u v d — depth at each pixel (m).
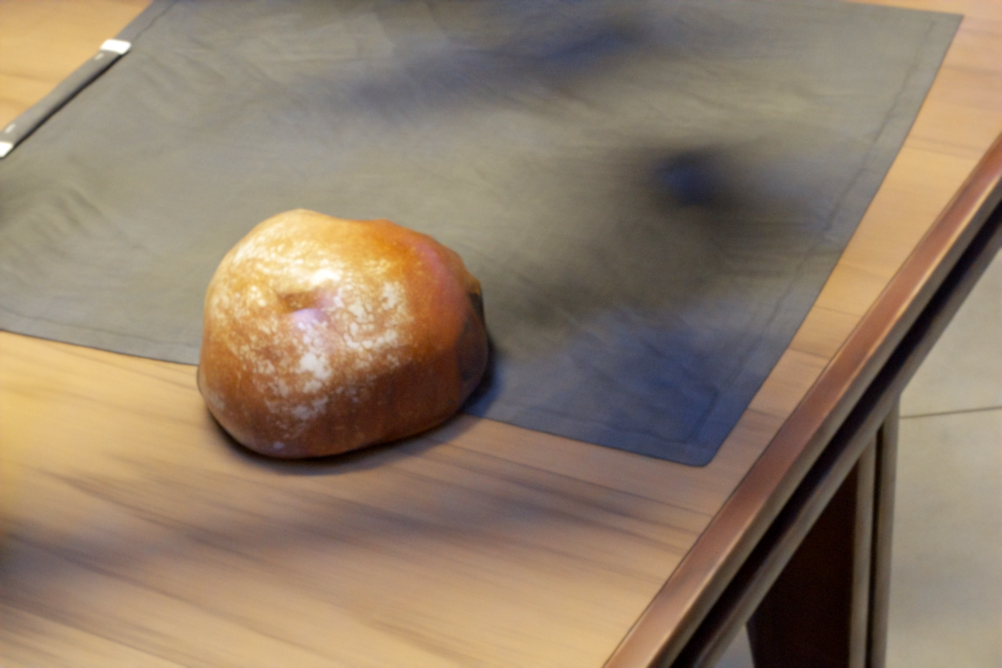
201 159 0.916
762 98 0.933
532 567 0.672
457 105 0.945
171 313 0.811
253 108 0.954
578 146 0.905
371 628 0.652
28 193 0.884
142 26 1.037
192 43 1.016
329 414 0.709
